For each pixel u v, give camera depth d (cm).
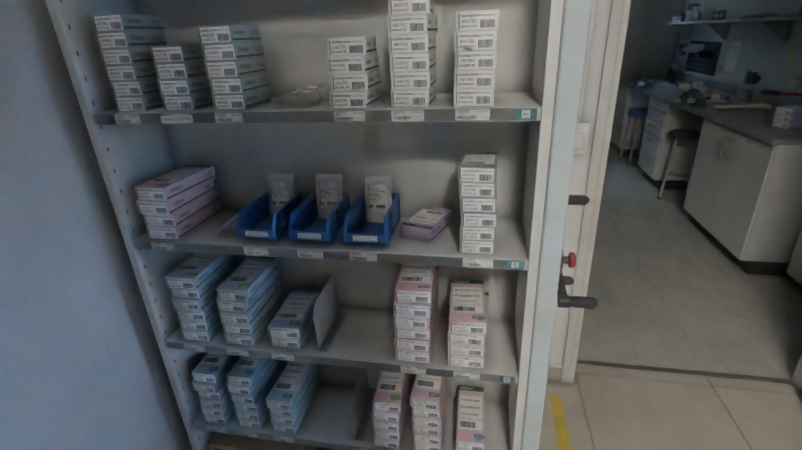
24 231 98.3
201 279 120.9
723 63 441.1
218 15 110.6
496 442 129.6
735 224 297.2
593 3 146.2
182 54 94.4
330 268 135.1
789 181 266.2
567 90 79.9
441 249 102.1
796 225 275.5
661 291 279.4
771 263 288.2
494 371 110.7
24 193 98.0
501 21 98.9
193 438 144.3
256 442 146.5
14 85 95.1
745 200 286.8
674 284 286.2
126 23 94.7
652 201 420.8
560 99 80.8
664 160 438.2
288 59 111.6
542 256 94.0
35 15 98.9
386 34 104.7
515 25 98.6
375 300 136.7
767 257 286.8
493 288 126.8
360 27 105.2
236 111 95.0
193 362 142.4
